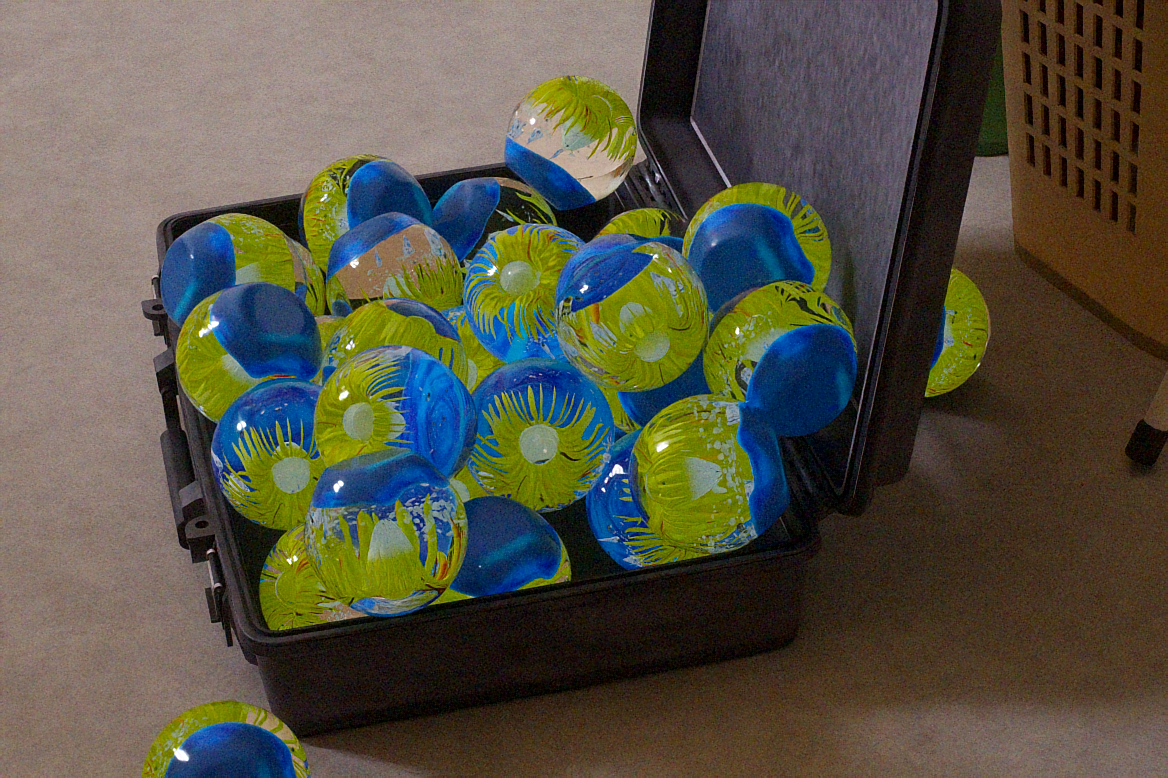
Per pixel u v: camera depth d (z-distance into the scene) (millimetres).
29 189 2182
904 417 1586
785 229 1682
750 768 1570
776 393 1610
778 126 1817
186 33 2400
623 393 1703
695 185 1922
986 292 1979
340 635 1563
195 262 1790
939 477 1795
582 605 1586
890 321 1533
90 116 2280
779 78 1814
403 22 2395
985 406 1859
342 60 2341
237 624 1579
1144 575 1698
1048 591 1690
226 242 1795
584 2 2409
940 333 1815
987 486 1783
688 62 1978
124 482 1838
